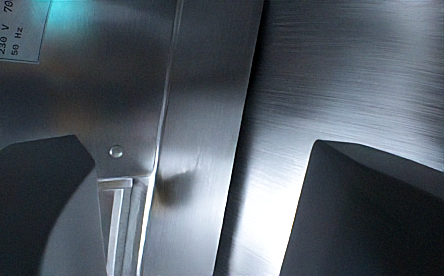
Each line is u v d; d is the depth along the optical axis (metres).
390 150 0.193
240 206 0.281
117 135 0.181
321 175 0.070
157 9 0.181
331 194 0.063
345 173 0.058
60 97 0.153
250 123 0.275
